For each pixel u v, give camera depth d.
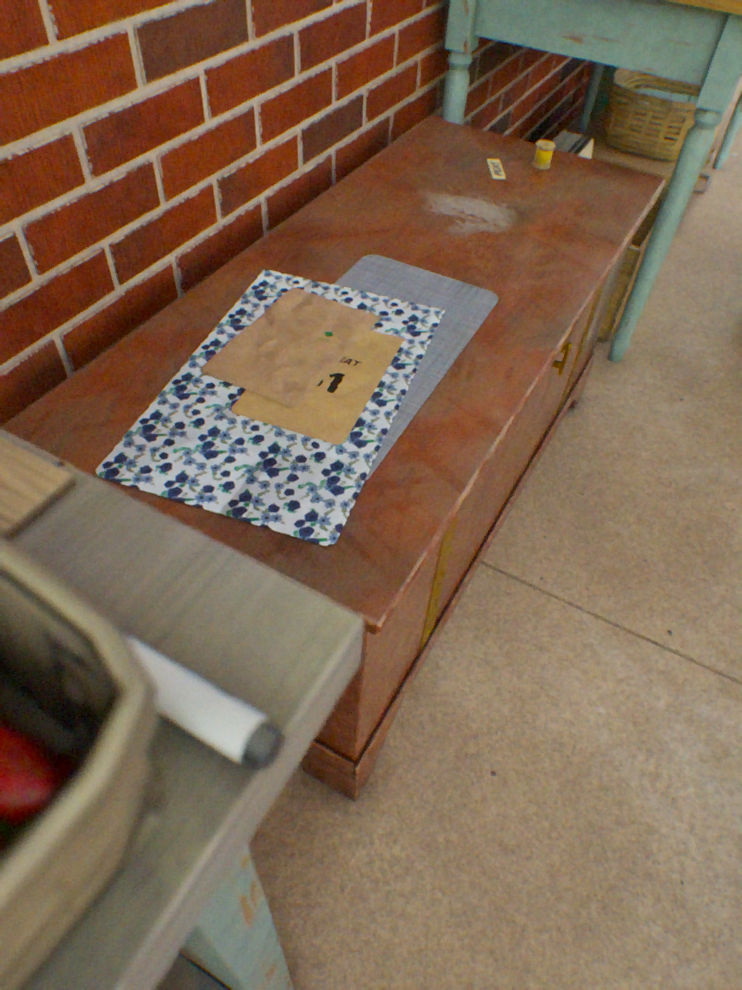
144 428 0.731
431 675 1.105
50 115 0.719
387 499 0.684
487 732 1.047
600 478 1.409
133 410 0.751
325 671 0.236
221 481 0.688
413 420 0.762
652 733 1.059
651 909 0.902
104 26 0.736
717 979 0.855
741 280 1.940
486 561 1.258
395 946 0.861
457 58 1.386
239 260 0.959
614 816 0.976
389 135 1.390
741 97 2.245
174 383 0.781
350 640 0.246
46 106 0.711
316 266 0.959
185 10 0.817
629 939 0.878
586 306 0.933
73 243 0.809
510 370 0.828
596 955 0.865
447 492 0.694
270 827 0.945
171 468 0.696
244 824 0.218
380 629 0.595
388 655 0.783
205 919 0.304
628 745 1.044
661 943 0.877
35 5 0.660
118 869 0.187
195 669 0.234
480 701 1.080
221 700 0.213
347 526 0.660
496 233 1.043
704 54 1.196
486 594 1.211
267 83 0.998
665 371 1.651
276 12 0.954
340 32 1.103
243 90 0.959
